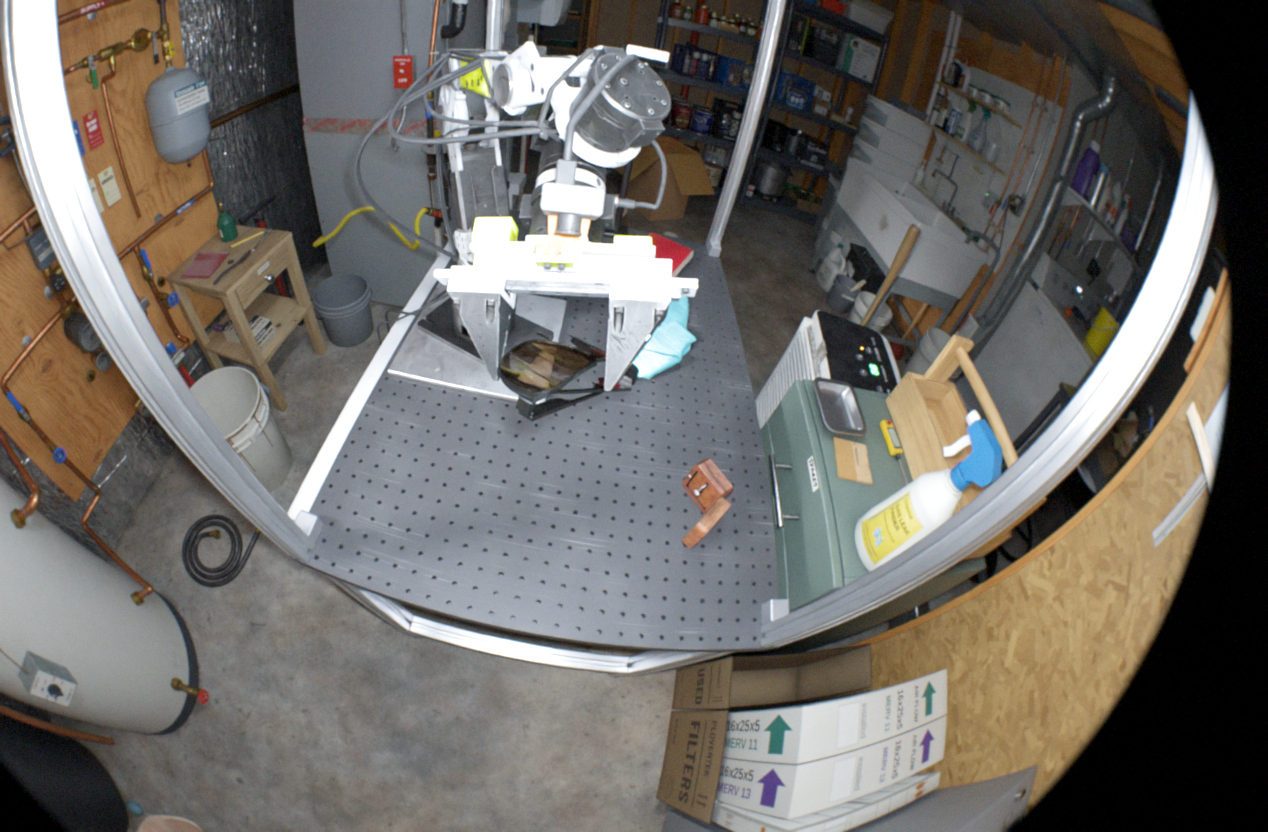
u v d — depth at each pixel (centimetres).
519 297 83.4
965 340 52.2
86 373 81.9
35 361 61.4
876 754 28.7
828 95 254.5
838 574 42.7
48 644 24.0
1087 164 66.0
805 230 312.9
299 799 49.9
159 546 97.2
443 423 61.6
